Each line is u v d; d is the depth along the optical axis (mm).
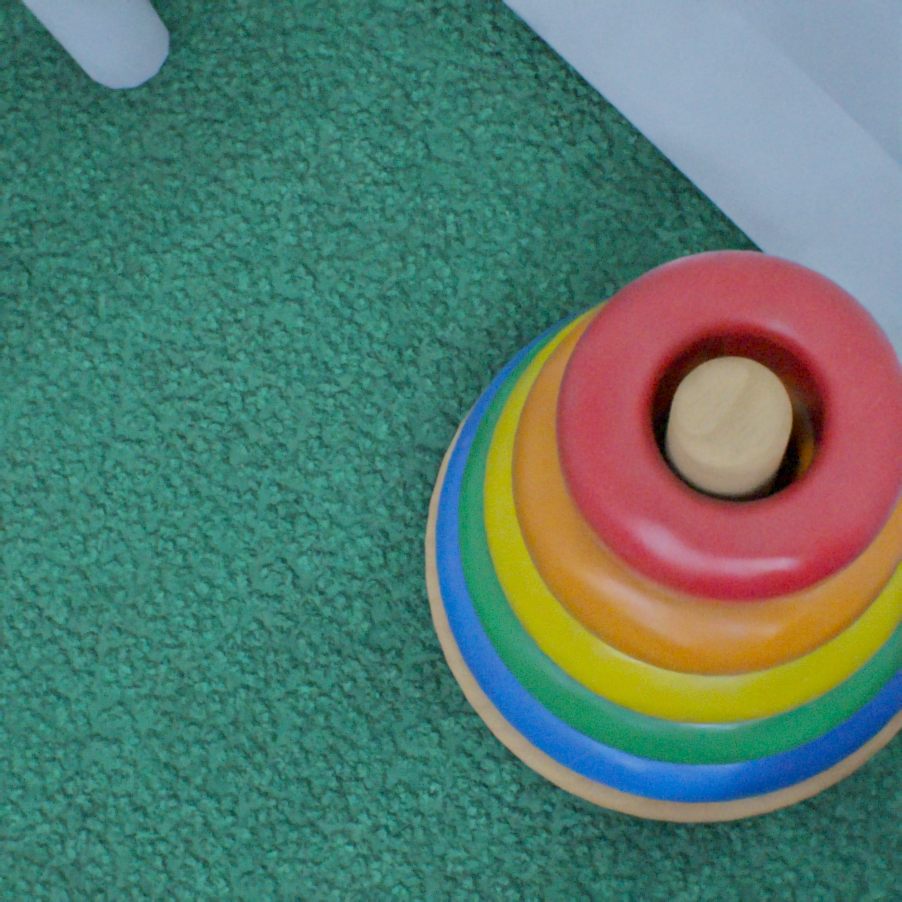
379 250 431
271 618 415
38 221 440
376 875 401
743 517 289
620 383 295
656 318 297
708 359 311
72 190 441
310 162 437
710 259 300
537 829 400
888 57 391
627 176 430
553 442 317
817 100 436
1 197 442
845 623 311
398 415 422
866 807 395
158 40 438
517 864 399
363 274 430
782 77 438
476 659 377
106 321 433
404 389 423
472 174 433
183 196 438
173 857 405
